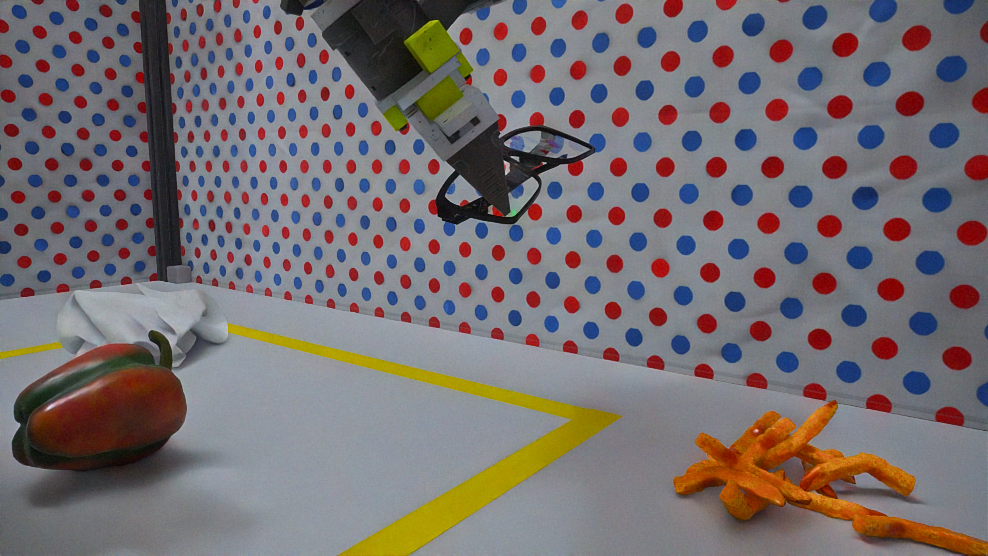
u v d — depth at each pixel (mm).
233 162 1017
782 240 565
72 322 631
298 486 397
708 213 599
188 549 330
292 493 388
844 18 519
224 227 1052
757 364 589
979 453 455
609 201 655
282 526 352
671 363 637
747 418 516
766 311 579
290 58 911
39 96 971
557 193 688
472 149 376
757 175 570
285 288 978
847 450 457
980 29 470
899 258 516
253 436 472
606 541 341
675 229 619
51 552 326
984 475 421
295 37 900
